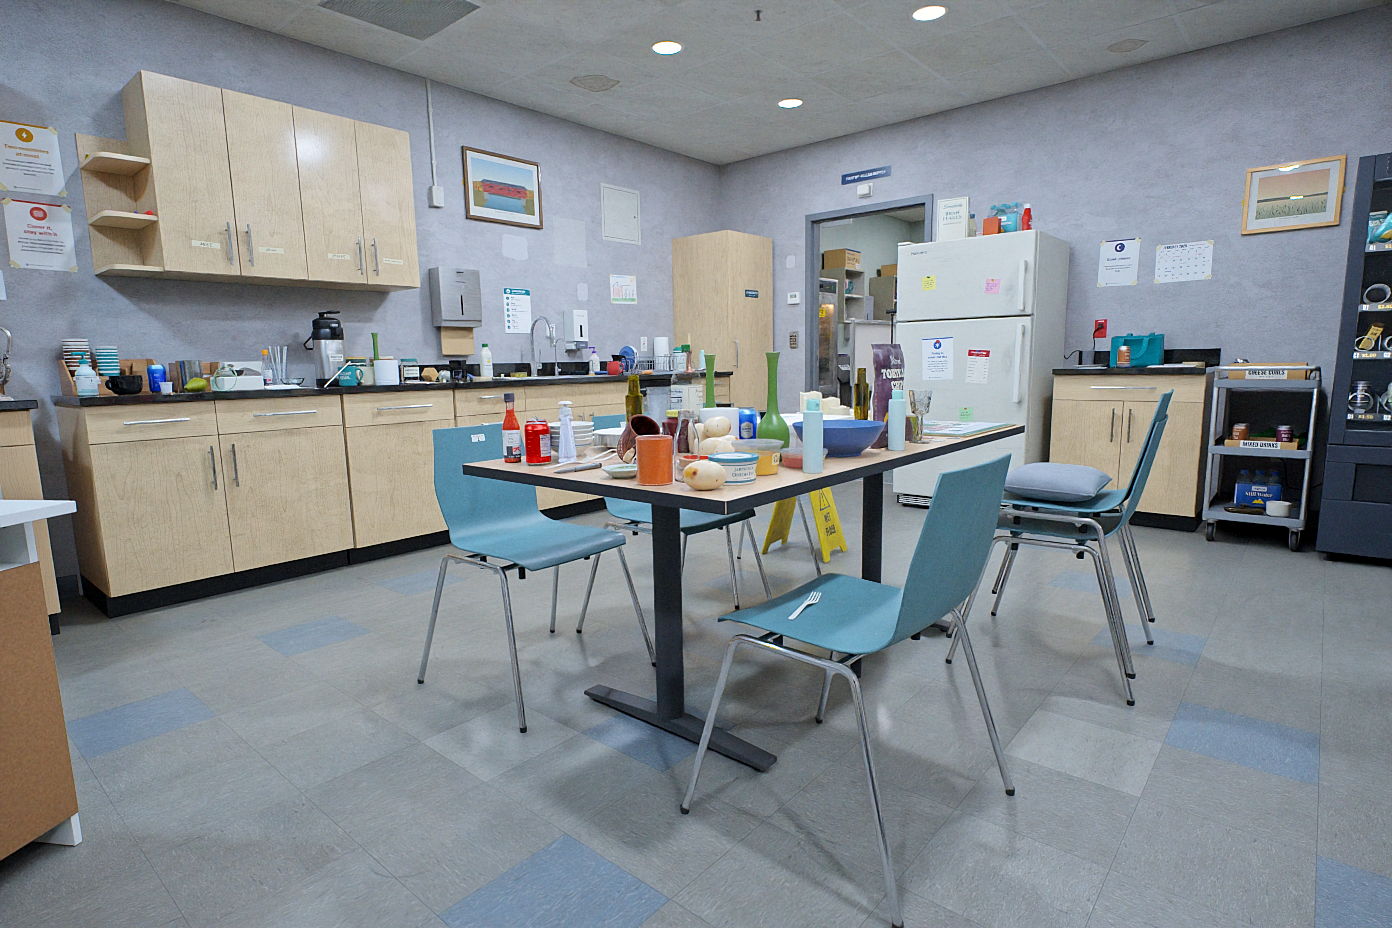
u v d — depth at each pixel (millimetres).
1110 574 2100
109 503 2896
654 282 5942
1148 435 2056
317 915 1351
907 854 1483
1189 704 2086
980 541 1477
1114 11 3680
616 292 5636
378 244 3880
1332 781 1702
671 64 4226
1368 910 1311
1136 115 4393
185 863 1500
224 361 3676
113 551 2918
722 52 4076
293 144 3528
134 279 3374
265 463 3313
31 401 2633
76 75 3163
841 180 5693
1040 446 4542
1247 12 3720
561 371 5271
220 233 3330
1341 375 3322
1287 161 3972
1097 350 4686
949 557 1367
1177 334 4396
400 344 4364
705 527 2499
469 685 2306
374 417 3672
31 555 1468
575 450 1965
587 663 2456
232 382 3206
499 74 4321
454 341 4579
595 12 3577
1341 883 1378
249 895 1405
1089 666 2352
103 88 3235
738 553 3688
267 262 3485
